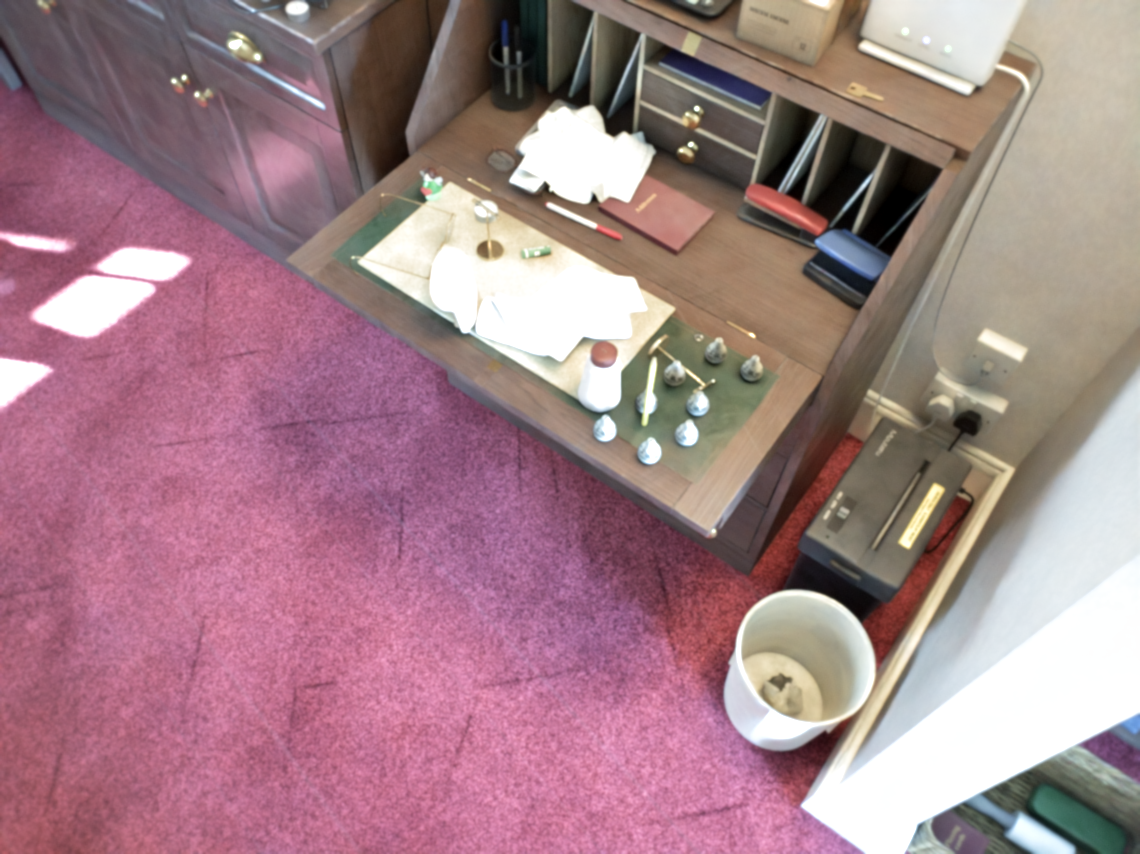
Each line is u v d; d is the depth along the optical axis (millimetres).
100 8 2068
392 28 1764
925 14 1262
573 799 1762
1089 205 1464
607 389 1301
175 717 1841
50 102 2699
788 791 1772
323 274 1484
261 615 1953
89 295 2413
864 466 1726
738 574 2007
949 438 2007
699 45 1360
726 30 1370
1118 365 1508
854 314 1445
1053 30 1318
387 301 1455
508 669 1894
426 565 2015
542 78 1719
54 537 2047
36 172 2651
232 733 1825
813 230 1488
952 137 1248
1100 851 1679
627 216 1535
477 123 1676
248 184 2233
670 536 2055
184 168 2422
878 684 1740
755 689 1871
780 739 1717
